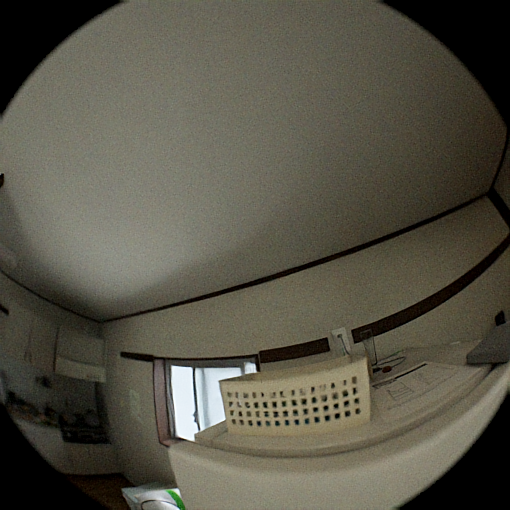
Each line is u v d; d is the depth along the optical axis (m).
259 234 0.679
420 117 0.227
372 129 0.317
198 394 0.915
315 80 0.227
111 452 0.588
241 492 0.064
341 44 0.125
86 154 0.270
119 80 0.152
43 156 0.182
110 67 0.109
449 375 0.100
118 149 0.303
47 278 0.733
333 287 0.809
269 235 0.691
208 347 0.949
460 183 0.393
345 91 0.239
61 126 0.157
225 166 0.421
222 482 0.078
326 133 0.348
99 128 0.231
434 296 0.503
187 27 0.092
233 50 0.165
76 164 0.277
